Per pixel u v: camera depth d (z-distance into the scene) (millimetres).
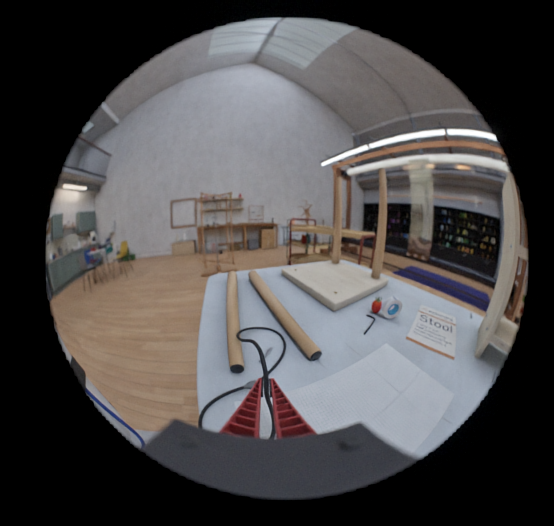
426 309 306
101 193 2034
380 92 2507
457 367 87
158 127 2511
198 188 4045
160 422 214
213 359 203
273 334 286
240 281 550
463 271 1221
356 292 409
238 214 4835
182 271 2663
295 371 196
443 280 2067
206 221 4446
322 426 98
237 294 415
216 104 3157
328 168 5748
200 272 2670
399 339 231
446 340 168
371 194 6511
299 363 213
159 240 3857
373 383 150
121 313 990
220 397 131
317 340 268
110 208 2513
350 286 451
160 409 308
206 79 2292
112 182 2247
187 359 802
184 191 3864
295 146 4934
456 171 1952
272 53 1857
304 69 2769
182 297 1692
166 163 3259
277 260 3631
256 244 4878
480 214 1660
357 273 567
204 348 224
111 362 359
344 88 3263
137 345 711
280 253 4377
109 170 1950
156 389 436
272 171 4894
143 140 2405
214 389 145
